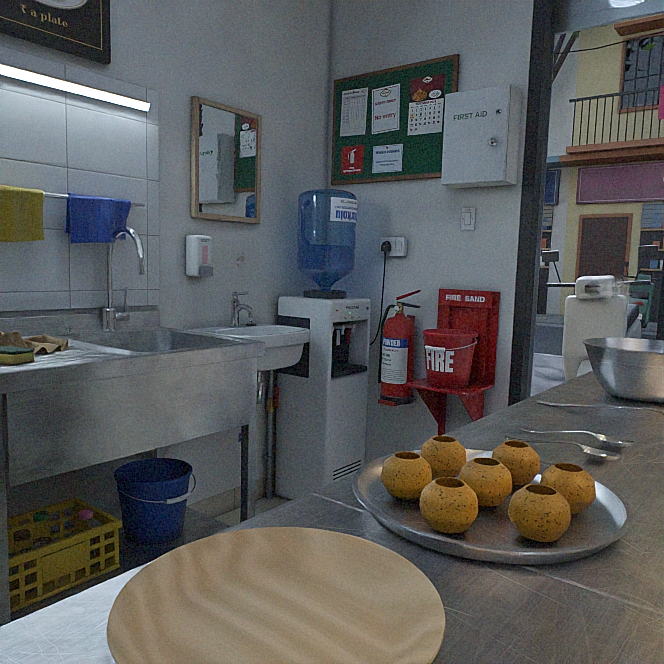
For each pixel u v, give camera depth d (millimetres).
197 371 1719
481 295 2470
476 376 2539
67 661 316
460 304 2533
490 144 2269
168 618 353
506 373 2465
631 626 361
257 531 434
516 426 813
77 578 1682
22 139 1816
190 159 2319
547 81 2548
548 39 2316
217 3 2350
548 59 2335
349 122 2839
